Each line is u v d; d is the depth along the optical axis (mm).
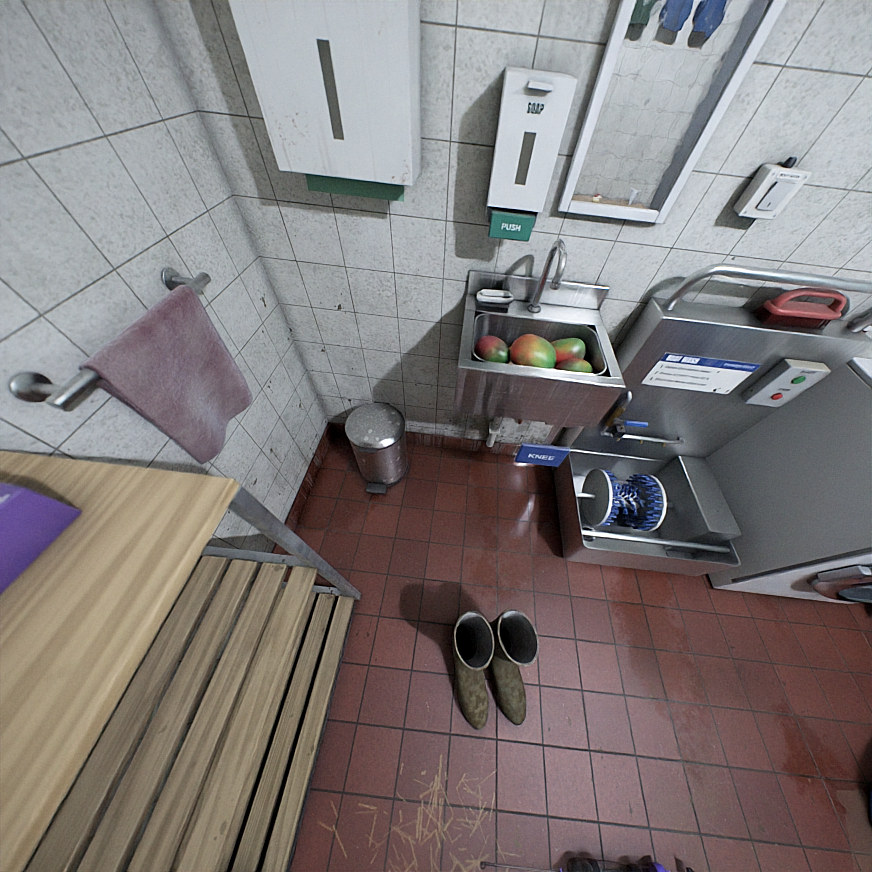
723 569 1174
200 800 811
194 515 366
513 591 1260
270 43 507
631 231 776
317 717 922
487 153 682
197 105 664
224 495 385
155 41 571
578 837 885
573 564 1342
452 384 1278
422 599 1218
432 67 590
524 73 519
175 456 719
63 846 469
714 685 1121
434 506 1455
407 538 1356
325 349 1190
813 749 1036
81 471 388
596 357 836
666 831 904
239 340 881
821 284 745
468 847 860
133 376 530
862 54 532
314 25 487
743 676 1144
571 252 829
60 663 279
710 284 861
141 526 354
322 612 1082
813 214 714
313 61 518
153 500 373
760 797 960
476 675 1011
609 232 783
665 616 1246
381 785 917
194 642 627
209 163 715
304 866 821
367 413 1264
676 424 1172
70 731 254
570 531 1251
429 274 914
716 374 964
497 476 1577
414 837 863
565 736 1011
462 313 1008
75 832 477
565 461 1391
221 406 759
